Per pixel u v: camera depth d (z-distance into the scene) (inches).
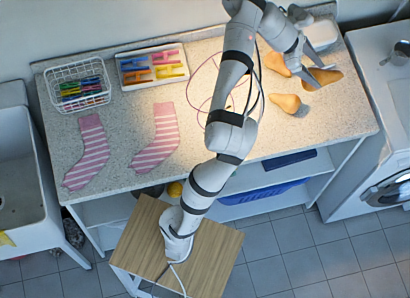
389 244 95.05
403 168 72.16
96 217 75.63
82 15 57.36
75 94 63.78
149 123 62.76
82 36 60.71
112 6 57.20
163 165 61.12
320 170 78.56
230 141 36.82
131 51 64.44
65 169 60.74
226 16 63.92
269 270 93.15
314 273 93.14
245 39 37.08
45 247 70.86
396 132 64.34
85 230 75.19
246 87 64.53
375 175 71.96
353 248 94.69
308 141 62.43
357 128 63.08
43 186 61.80
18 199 73.32
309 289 92.24
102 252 90.19
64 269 92.51
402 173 73.01
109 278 92.17
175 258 62.05
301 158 77.89
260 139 62.39
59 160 61.07
